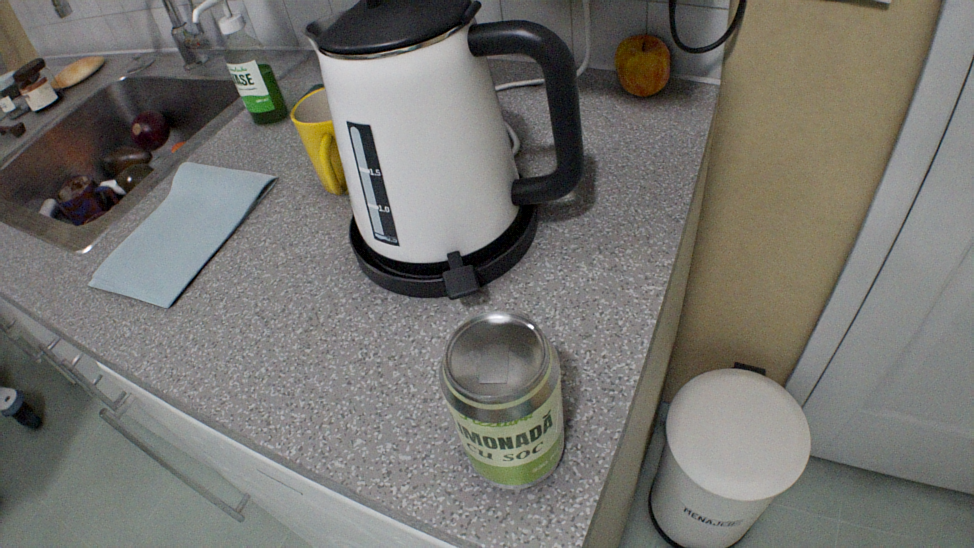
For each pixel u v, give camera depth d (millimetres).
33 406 1583
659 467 1061
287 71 849
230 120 768
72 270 584
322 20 412
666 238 495
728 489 822
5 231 677
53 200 923
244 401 430
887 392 952
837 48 575
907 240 709
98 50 1161
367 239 480
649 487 1217
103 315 523
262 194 621
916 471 1070
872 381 938
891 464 1090
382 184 416
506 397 270
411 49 347
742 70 651
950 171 608
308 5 838
